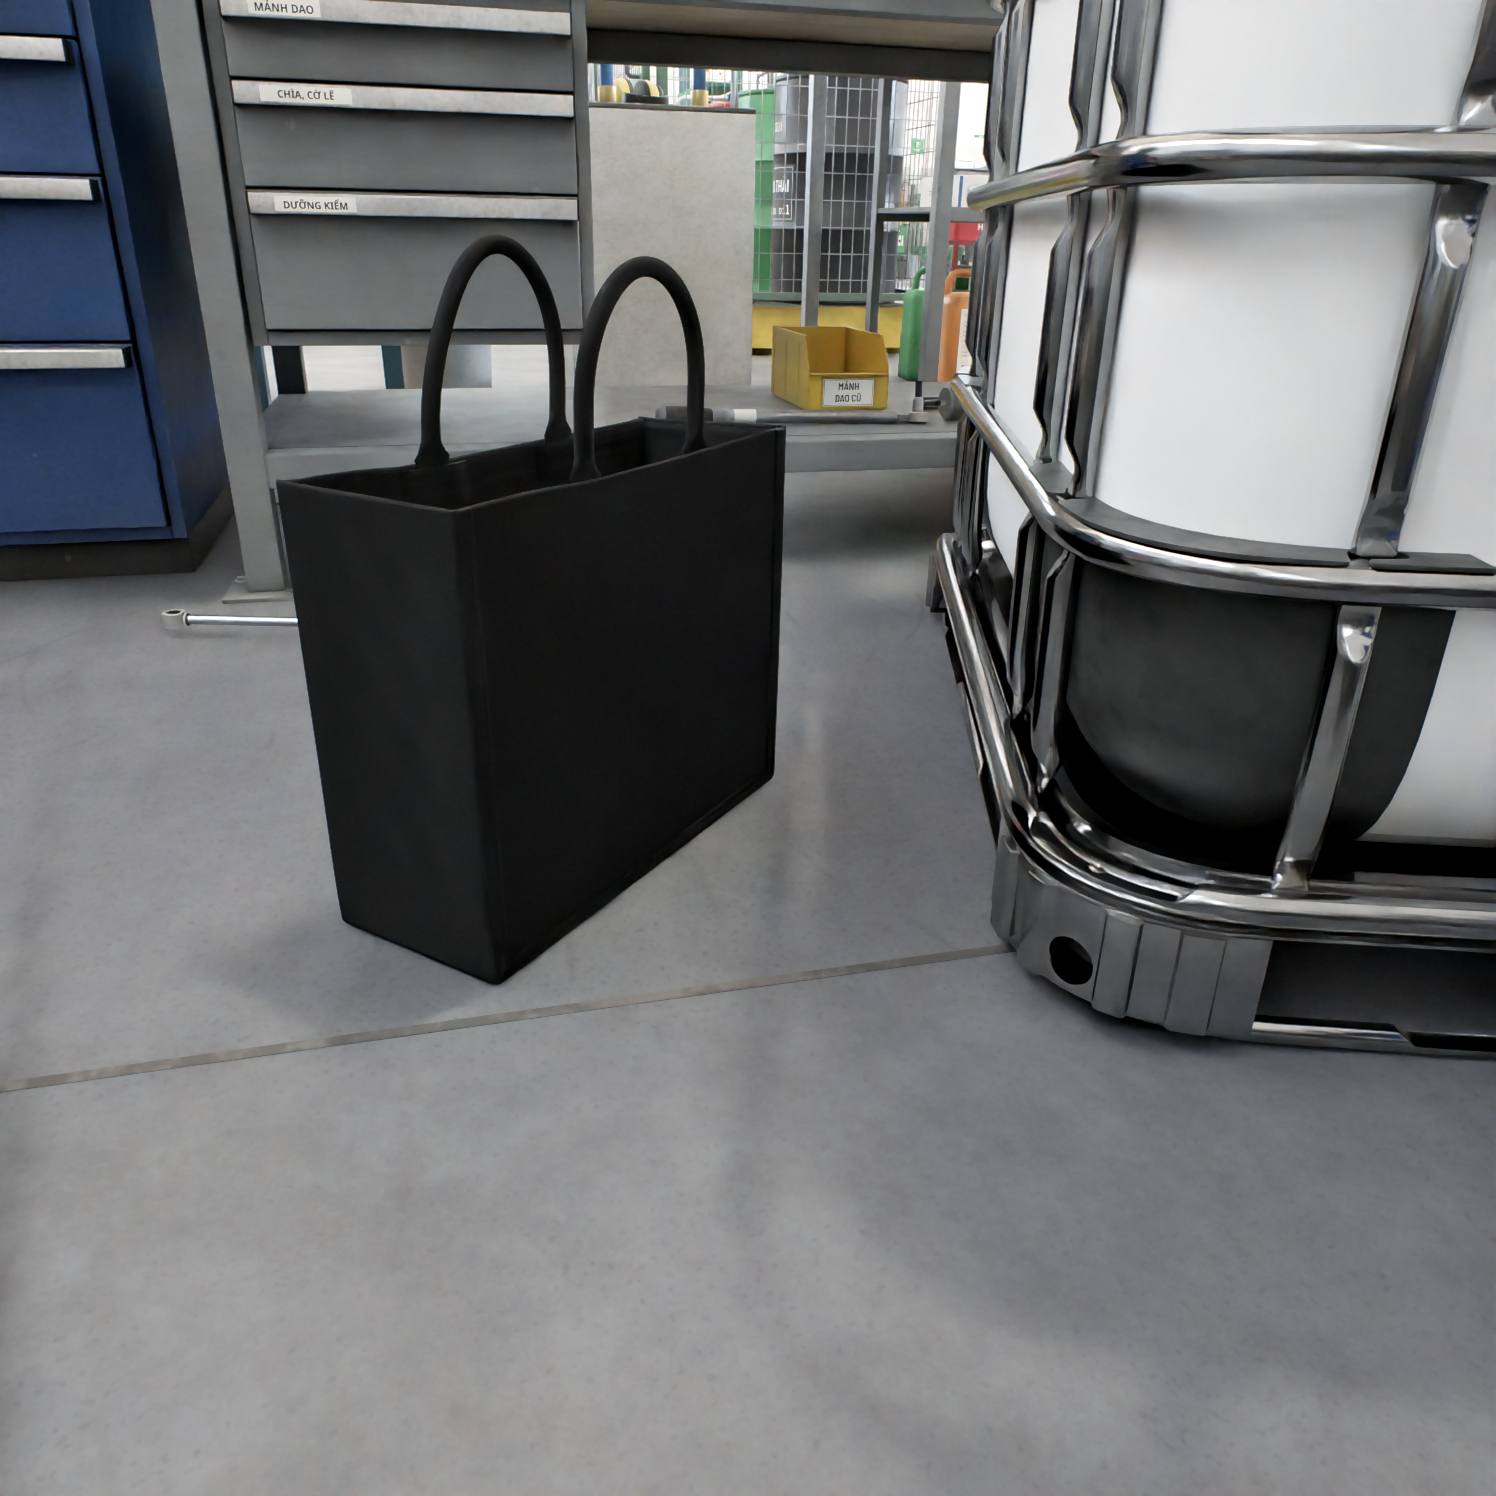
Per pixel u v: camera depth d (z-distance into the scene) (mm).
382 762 792
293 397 2088
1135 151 619
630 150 2653
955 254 7555
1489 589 618
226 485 2061
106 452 1615
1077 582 790
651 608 877
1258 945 718
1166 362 675
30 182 1441
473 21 1404
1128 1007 759
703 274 2801
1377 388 616
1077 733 1000
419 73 1442
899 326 4986
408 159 1477
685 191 2717
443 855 791
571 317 1601
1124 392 719
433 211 1475
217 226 1454
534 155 1510
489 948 796
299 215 1472
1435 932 704
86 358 1532
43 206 1483
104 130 1482
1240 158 571
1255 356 633
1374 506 622
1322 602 634
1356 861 803
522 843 803
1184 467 678
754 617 1024
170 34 1365
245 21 1378
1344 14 562
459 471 866
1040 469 854
